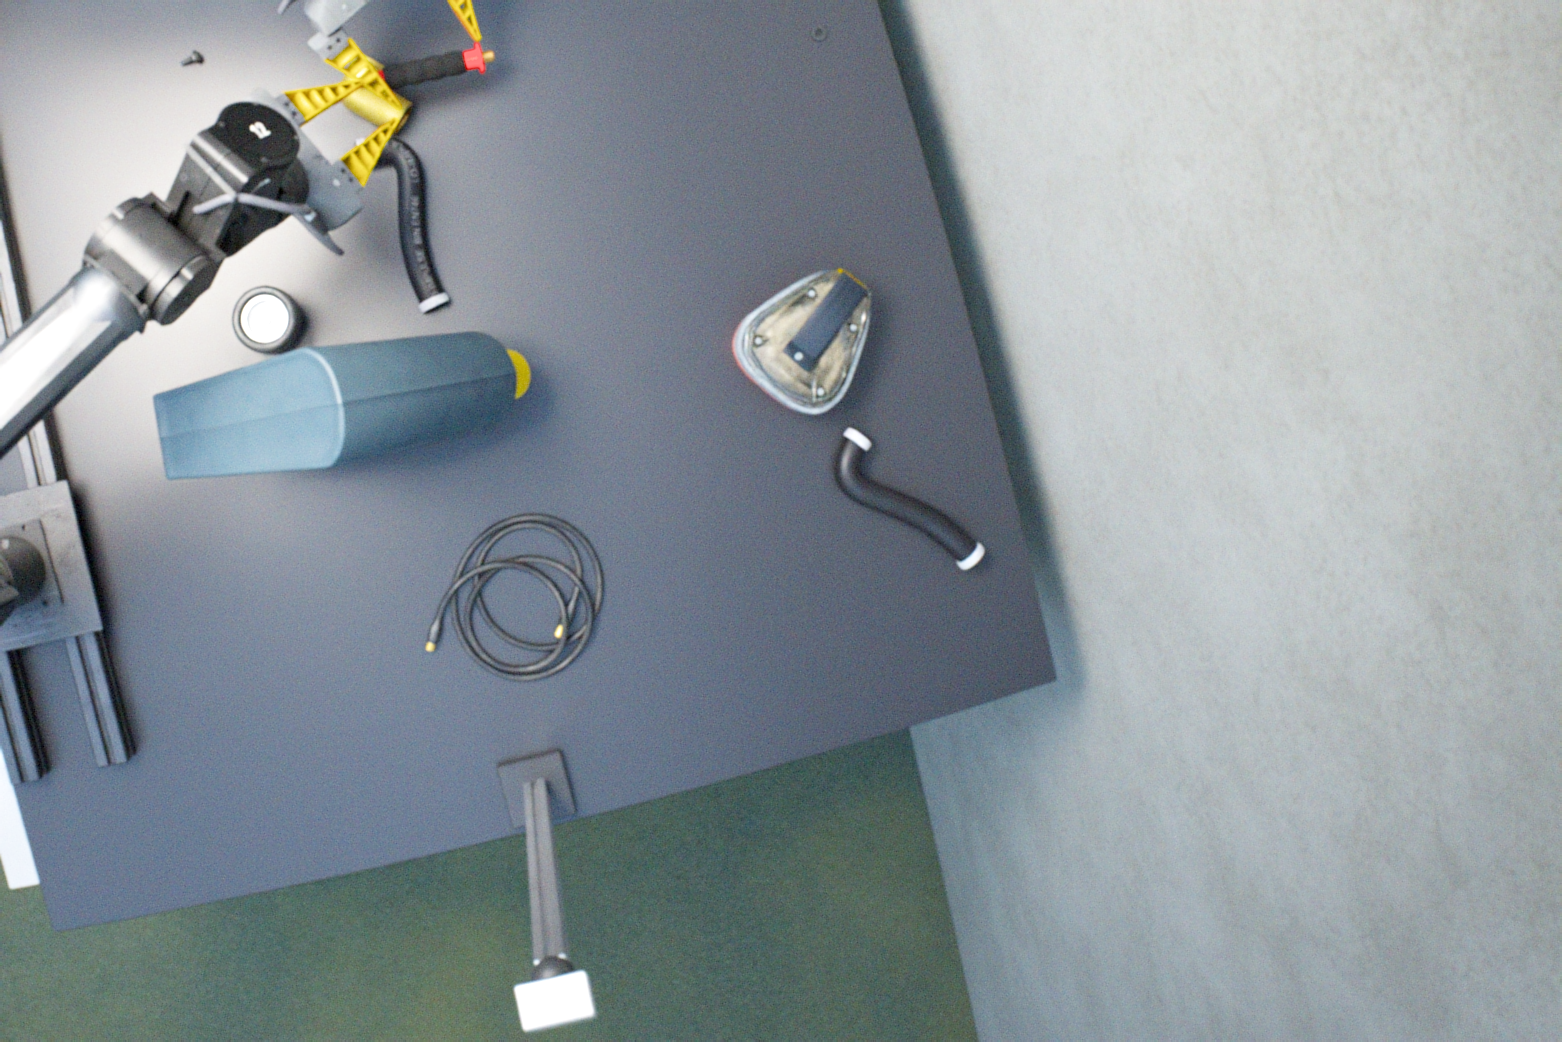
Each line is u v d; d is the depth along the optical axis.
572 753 1.133
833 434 1.159
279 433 0.882
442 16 1.195
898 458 1.157
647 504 1.154
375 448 0.896
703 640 1.142
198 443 0.917
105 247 0.814
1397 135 0.622
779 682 1.139
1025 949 1.580
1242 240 0.795
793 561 1.149
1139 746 1.119
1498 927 0.644
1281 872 0.892
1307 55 0.682
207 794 1.129
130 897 1.120
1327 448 0.748
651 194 1.179
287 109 0.984
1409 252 0.633
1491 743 0.633
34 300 1.171
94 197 1.180
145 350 1.167
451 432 0.985
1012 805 1.526
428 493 1.155
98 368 1.165
